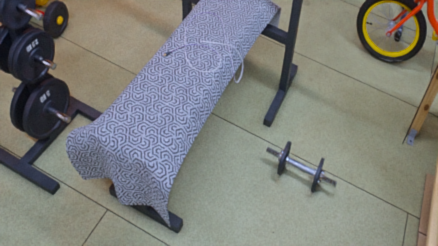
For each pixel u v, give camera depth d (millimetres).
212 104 1644
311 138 2114
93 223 1695
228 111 2151
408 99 2382
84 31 2371
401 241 1829
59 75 2148
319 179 1880
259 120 2141
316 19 2727
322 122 2190
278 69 2391
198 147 1990
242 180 1911
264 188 1900
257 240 1743
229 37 1818
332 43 2598
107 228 1690
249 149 2022
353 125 2206
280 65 2414
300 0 1889
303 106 2241
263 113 2174
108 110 1498
